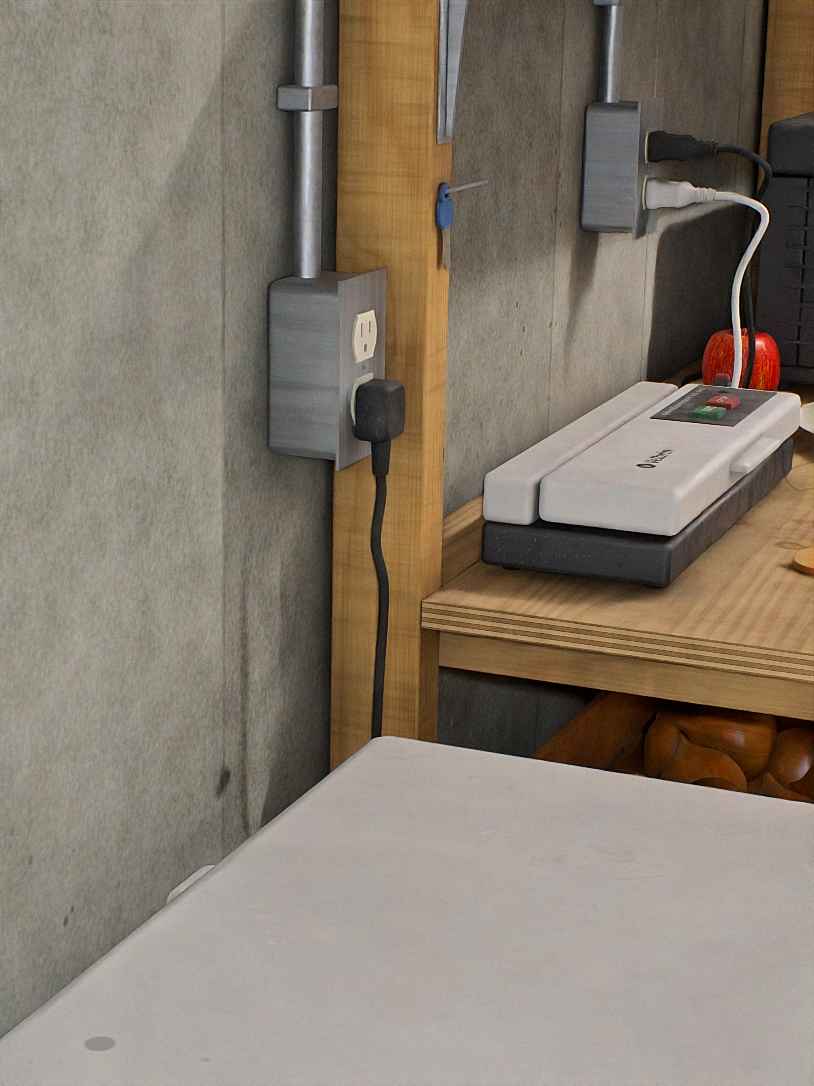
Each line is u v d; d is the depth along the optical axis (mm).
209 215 1244
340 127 1375
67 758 1167
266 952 1043
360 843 1171
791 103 2409
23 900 1141
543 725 1958
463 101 1593
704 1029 977
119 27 1127
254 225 1299
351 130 1373
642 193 1870
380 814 1210
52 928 1173
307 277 1339
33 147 1065
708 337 2348
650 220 1903
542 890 1118
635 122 1841
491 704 1816
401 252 1380
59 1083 920
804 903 1109
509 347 1751
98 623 1181
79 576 1156
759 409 1690
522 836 1185
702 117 2218
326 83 1370
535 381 1822
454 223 1605
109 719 1205
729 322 2428
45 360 1098
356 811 1214
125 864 1243
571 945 1057
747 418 1657
